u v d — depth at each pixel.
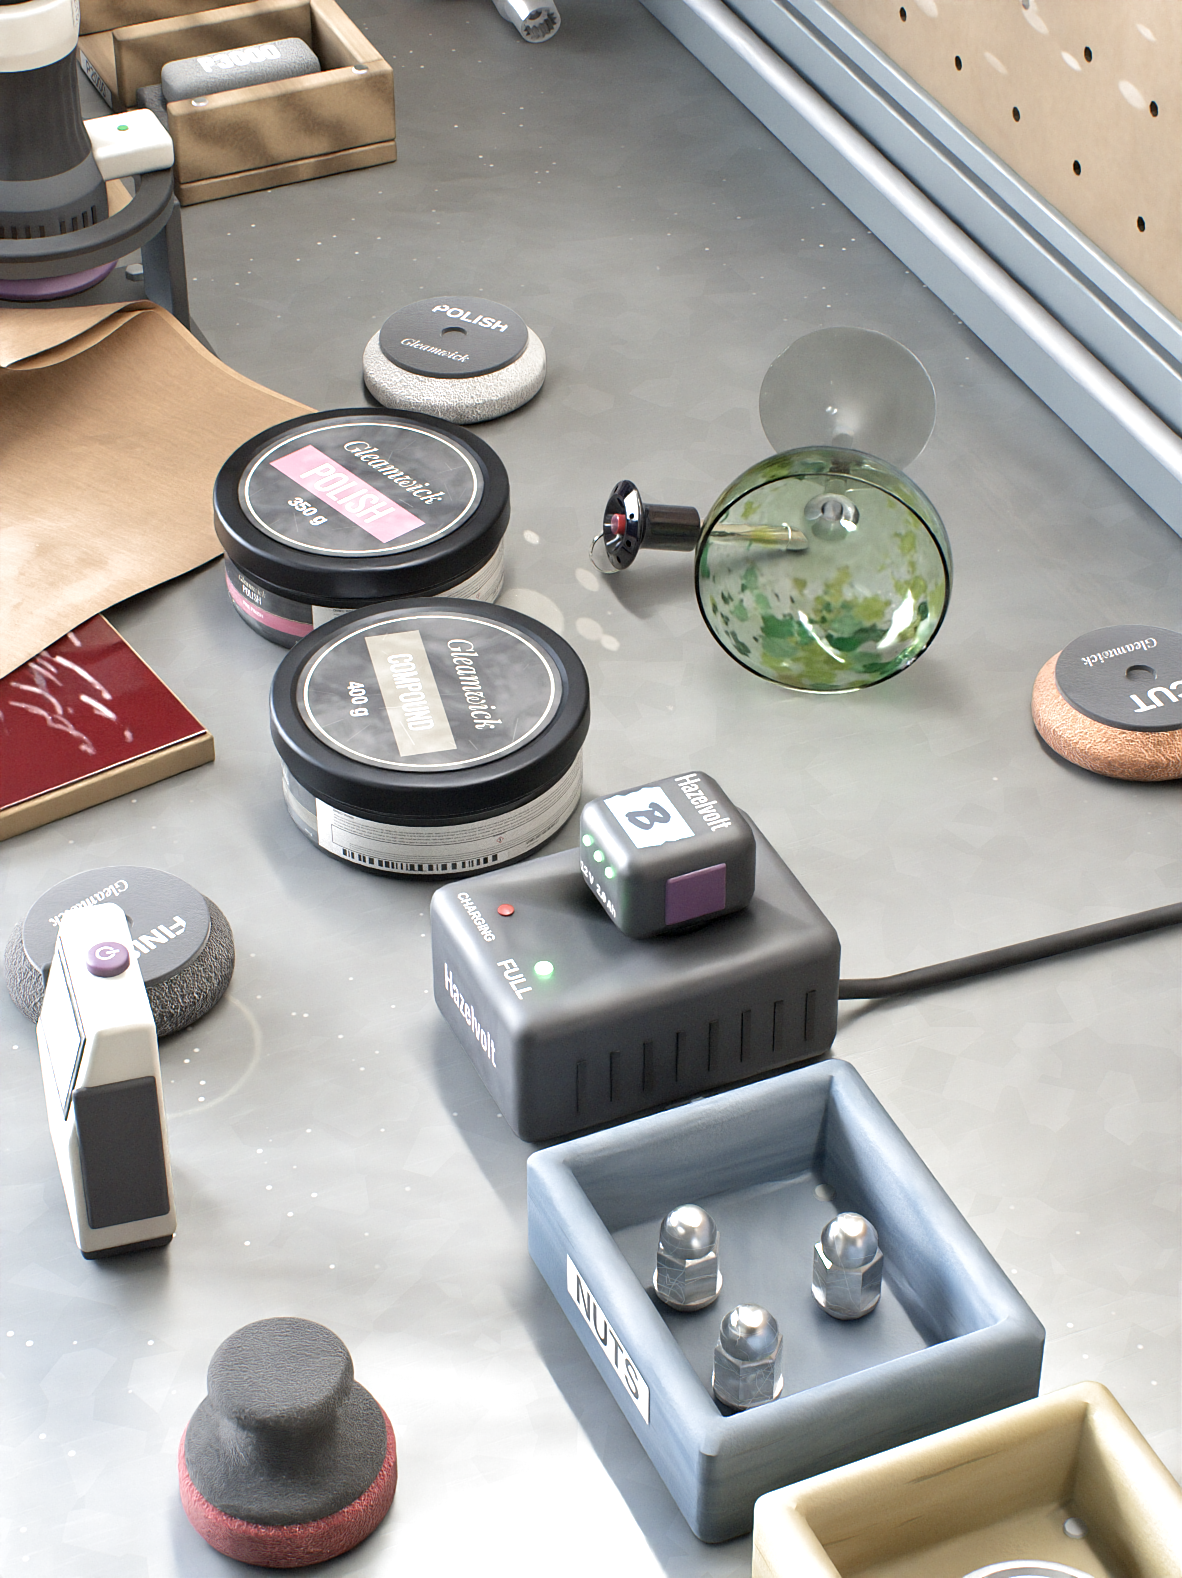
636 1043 1.148
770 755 1.327
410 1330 1.099
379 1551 1.031
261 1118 1.174
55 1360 1.090
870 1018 1.212
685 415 1.513
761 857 1.192
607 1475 1.054
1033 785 1.312
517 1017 1.132
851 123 1.623
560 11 1.813
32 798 1.286
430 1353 1.092
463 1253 1.125
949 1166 1.155
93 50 1.754
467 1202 1.143
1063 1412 1.015
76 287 1.503
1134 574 1.419
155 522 1.444
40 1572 1.026
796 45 1.657
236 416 1.510
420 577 1.349
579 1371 1.086
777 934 1.161
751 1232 1.123
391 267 1.611
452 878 1.268
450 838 1.255
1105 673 1.325
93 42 1.761
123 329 1.525
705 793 1.160
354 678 1.288
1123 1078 1.188
